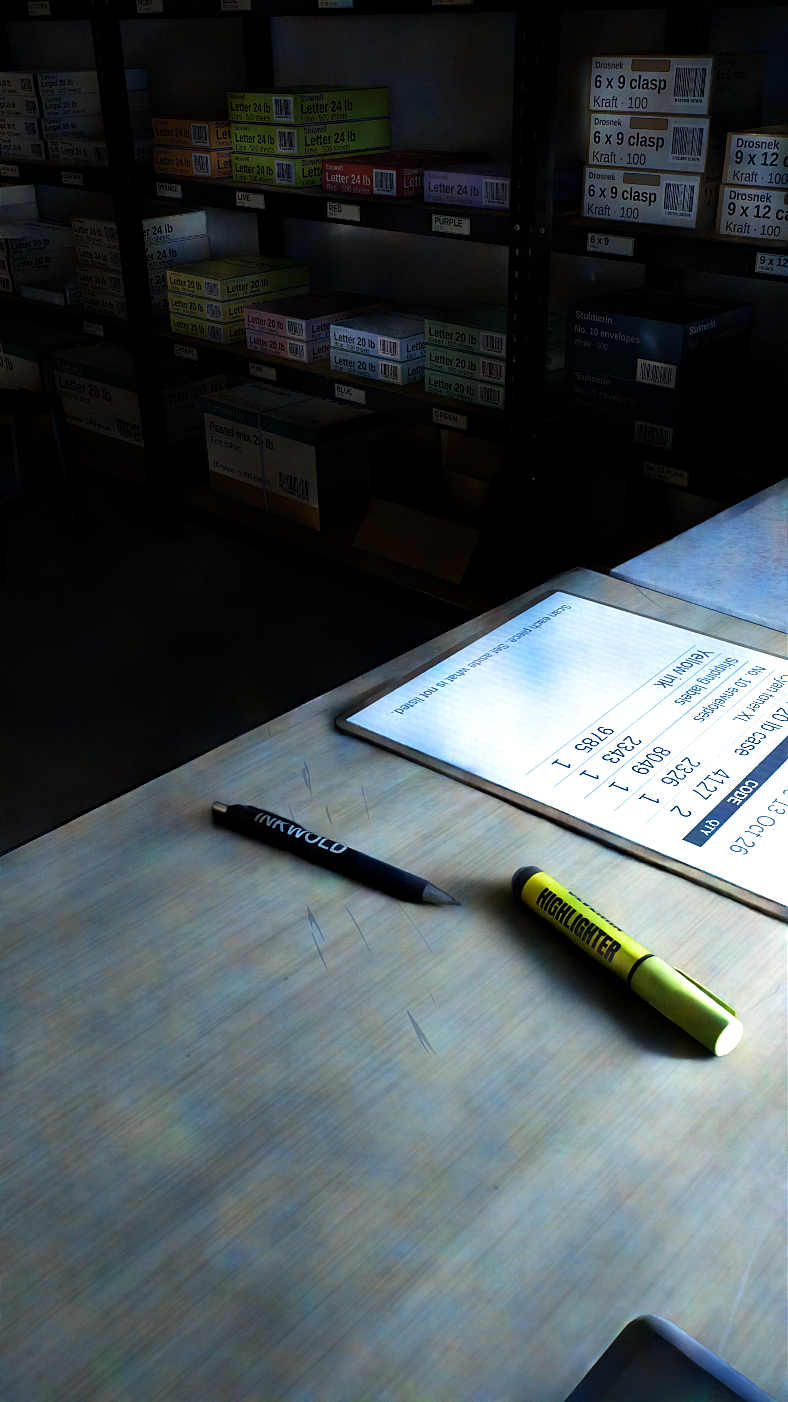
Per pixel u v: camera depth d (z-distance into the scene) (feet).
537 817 1.925
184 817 1.940
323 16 9.369
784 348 7.777
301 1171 1.340
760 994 1.571
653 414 7.016
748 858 1.801
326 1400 1.118
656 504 8.832
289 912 1.730
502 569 8.097
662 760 2.041
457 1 6.704
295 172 8.265
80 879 1.804
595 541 9.454
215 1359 1.154
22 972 1.629
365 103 8.469
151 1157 1.360
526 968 1.620
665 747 2.077
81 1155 1.364
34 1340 1.173
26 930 1.704
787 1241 1.255
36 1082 1.459
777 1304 1.194
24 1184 1.331
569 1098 1.425
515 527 7.878
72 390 11.680
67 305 10.908
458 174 7.330
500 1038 1.510
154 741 7.784
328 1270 1.234
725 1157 1.348
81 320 10.517
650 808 1.918
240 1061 1.483
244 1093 1.439
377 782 2.020
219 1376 1.139
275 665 8.676
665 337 6.740
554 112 6.534
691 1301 1.198
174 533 10.743
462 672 2.326
